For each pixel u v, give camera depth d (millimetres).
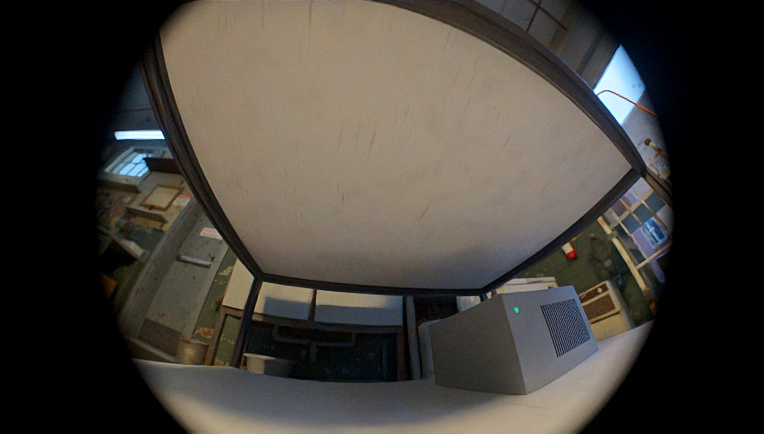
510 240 637
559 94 249
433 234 587
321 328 949
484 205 486
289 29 193
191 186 353
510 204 484
